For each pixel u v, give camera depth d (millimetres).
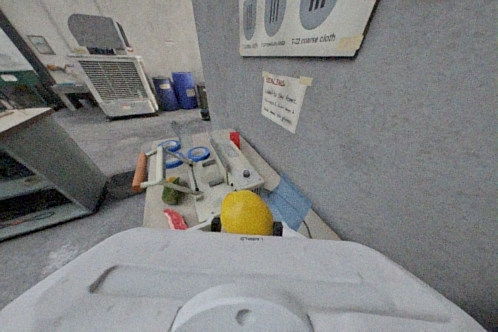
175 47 4314
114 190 1445
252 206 133
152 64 4297
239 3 569
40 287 57
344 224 416
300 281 72
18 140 917
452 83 194
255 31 526
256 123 743
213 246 90
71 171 1235
